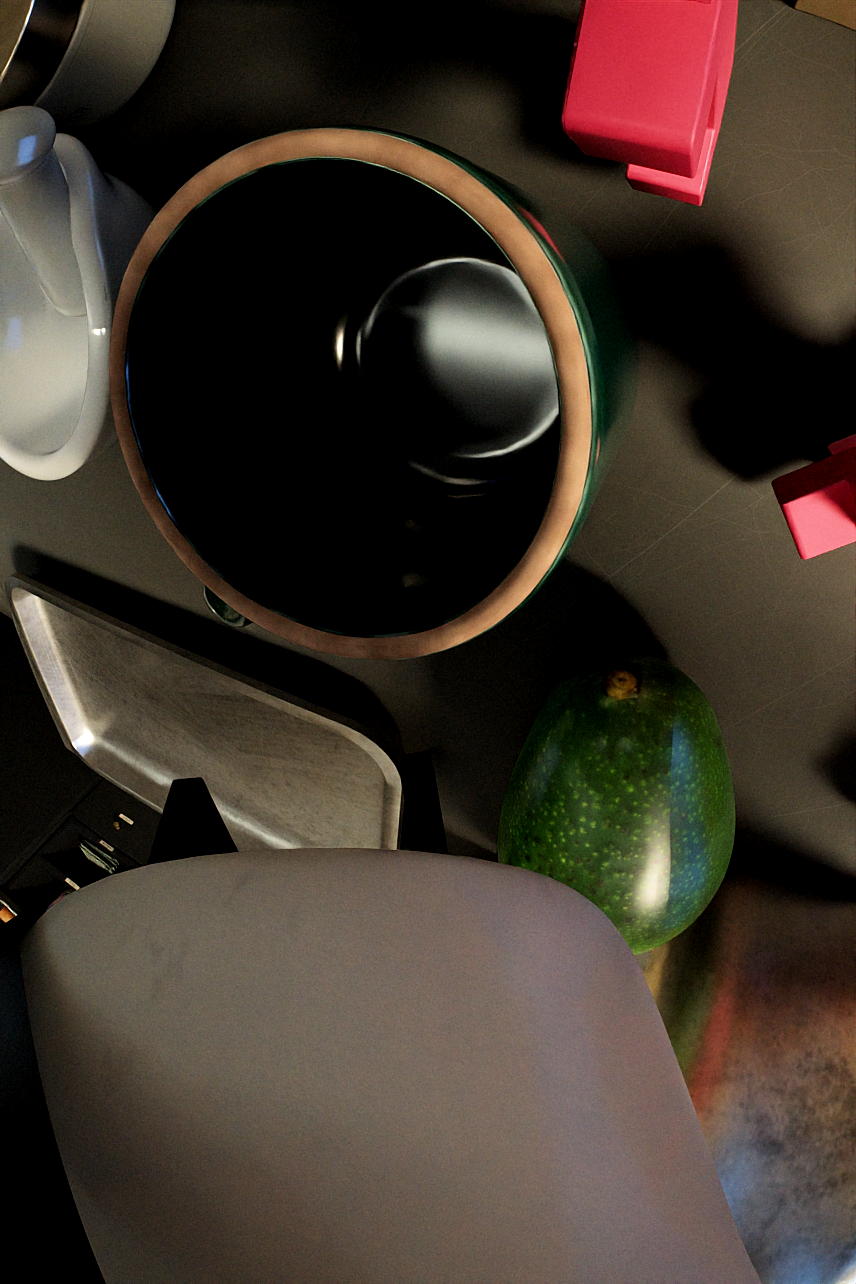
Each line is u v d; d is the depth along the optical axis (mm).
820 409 105
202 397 104
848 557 120
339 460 141
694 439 122
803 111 68
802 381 104
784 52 61
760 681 149
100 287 99
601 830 122
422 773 74
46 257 101
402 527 134
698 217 93
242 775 287
